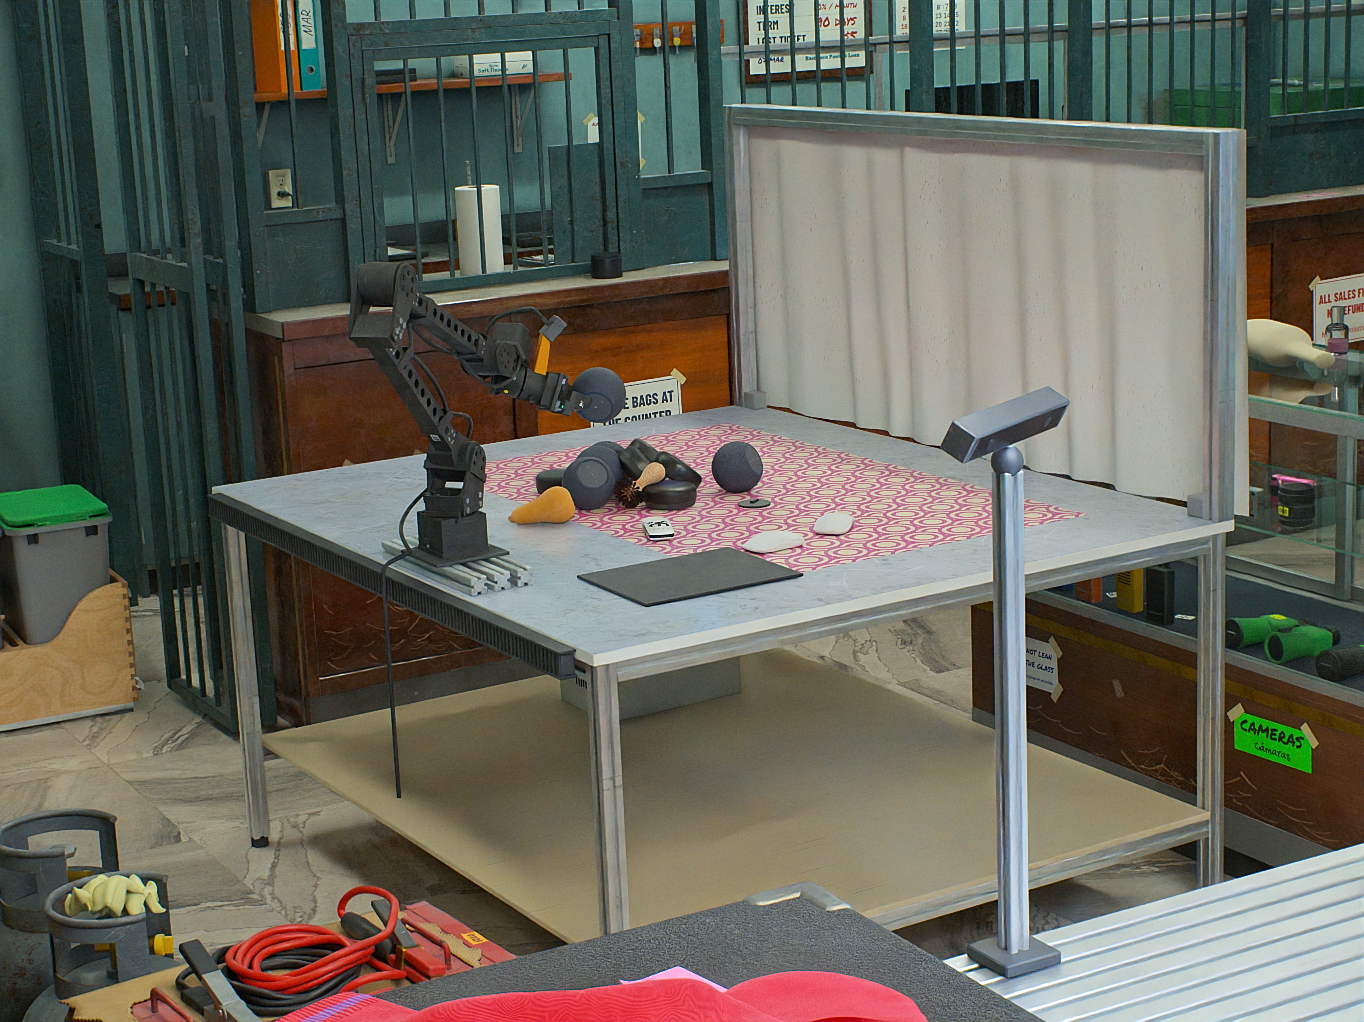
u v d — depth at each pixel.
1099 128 4.382
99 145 7.278
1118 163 4.436
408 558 4.196
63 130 7.216
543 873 4.248
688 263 6.267
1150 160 4.374
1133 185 4.417
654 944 1.089
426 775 4.787
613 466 4.644
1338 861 2.352
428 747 4.957
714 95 6.199
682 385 6.139
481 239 5.953
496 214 6.075
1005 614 2.074
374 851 5.039
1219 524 4.281
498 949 3.247
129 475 7.109
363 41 5.700
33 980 3.597
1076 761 4.702
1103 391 4.594
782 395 5.526
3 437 7.285
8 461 7.305
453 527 4.111
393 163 7.758
